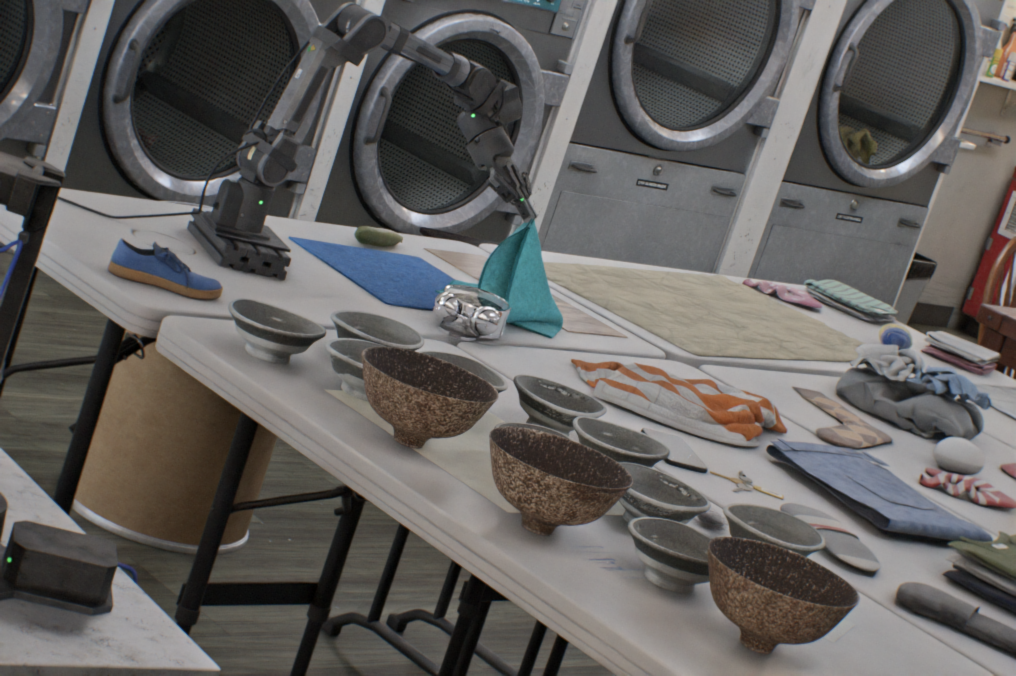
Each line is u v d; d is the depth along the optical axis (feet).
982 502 13.670
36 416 18.723
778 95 29.509
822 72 29.941
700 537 10.614
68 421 18.857
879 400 14.979
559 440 10.822
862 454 13.489
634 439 11.960
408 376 11.396
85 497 16.993
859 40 29.883
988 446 15.290
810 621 9.708
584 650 9.759
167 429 16.688
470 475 11.024
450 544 10.339
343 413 11.325
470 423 11.026
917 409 14.897
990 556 11.846
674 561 10.211
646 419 13.094
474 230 27.018
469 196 26.680
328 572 12.974
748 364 15.377
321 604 13.011
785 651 10.082
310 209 25.209
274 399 11.231
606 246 28.466
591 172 27.827
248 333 11.668
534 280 14.238
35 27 22.196
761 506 11.375
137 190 23.755
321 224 15.176
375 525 18.857
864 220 31.557
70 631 8.401
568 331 14.521
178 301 12.289
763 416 13.529
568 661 17.356
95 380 12.639
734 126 28.960
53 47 22.302
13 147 22.643
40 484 17.319
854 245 31.605
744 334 16.031
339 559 12.958
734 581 9.722
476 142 14.235
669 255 29.267
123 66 22.891
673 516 10.978
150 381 16.669
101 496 16.900
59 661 8.133
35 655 8.117
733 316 16.514
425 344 13.097
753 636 9.902
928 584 11.773
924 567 12.047
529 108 26.669
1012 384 17.621
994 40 31.731
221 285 12.886
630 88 27.534
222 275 13.101
